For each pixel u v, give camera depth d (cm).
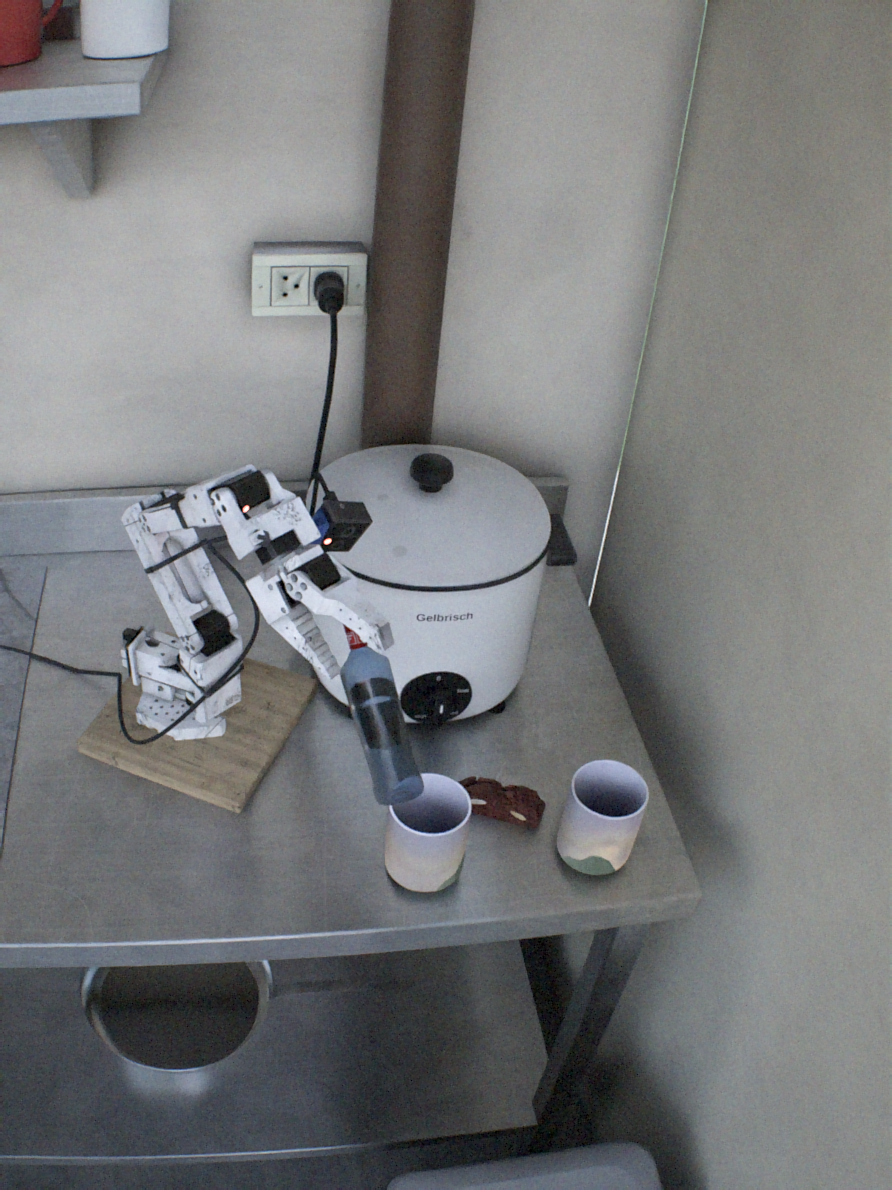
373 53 95.5
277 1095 134.2
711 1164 108.1
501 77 99.4
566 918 93.3
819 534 86.4
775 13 83.2
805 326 85.9
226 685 99.1
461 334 118.6
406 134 92.7
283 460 125.2
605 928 95.9
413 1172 104.5
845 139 75.8
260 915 89.0
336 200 105.4
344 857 95.0
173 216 103.0
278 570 80.6
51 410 114.6
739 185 95.1
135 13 75.2
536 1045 144.5
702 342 107.0
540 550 101.0
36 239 101.1
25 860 89.9
